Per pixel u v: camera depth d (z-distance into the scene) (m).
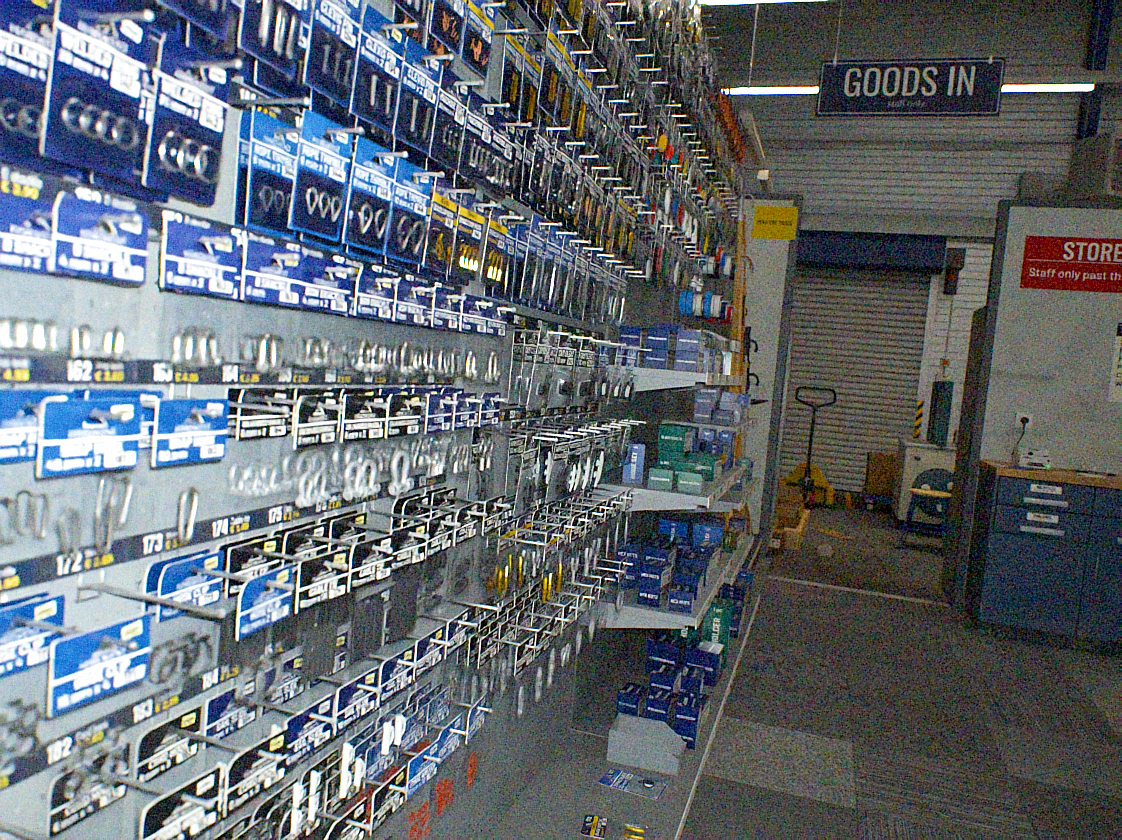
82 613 0.794
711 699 2.899
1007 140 9.637
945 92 5.364
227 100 0.781
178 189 0.744
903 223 9.842
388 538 1.073
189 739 0.927
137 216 0.639
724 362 3.050
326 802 1.142
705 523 3.264
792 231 5.241
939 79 5.371
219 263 0.765
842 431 10.222
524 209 1.760
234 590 0.948
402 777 1.195
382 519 1.323
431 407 1.199
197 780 0.785
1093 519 4.324
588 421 2.200
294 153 0.980
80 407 0.647
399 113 1.082
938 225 9.730
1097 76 8.284
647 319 3.000
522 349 1.807
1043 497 4.389
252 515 1.015
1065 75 9.091
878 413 10.092
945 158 9.839
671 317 3.427
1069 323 4.809
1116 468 4.764
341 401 1.048
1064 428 4.835
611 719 2.661
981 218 9.594
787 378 6.017
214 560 0.911
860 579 5.595
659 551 2.663
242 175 0.924
